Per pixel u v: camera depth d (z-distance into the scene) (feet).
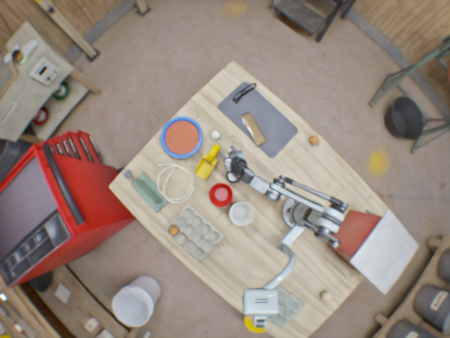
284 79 6.254
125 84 6.197
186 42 6.375
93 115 6.078
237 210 3.091
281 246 2.714
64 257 3.461
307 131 3.243
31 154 2.703
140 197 3.105
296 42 6.422
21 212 2.603
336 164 3.190
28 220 2.592
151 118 6.075
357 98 6.227
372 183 5.924
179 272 5.594
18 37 3.478
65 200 2.566
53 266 3.501
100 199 3.804
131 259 5.612
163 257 5.637
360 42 6.493
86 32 5.899
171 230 2.874
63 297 4.717
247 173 2.175
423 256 5.646
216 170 3.162
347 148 6.036
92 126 6.038
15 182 2.655
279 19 6.526
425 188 5.919
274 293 1.657
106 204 3.907
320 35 6.088
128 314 4.621
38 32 3.728
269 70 6.282
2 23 3.212
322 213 1.863
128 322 4.343
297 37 6.447
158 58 6.303
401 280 5.559
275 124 3.234
